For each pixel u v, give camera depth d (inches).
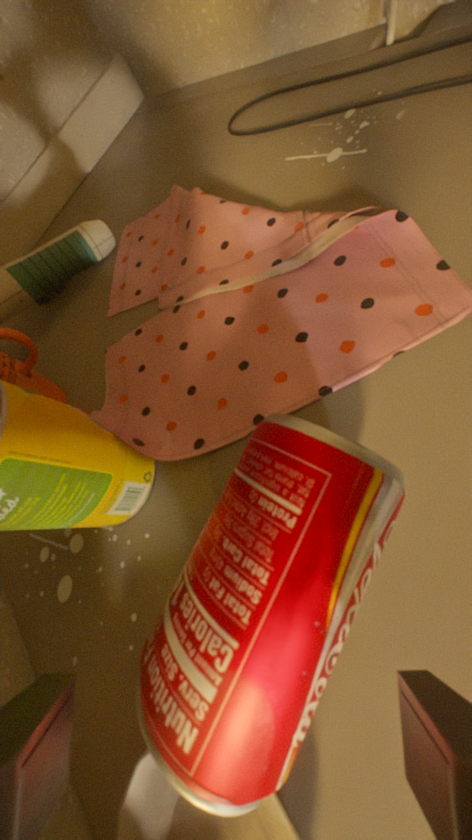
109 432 6.86
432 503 5.04
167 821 4.94
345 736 4.48
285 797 4.53
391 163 8.22
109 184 17.15
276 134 11.31
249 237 9.40
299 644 3.21
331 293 7.43
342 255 7.71
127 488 6.98
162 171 14.62
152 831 4.90
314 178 9.42
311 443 3.64
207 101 15.29
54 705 2.58
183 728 3.14
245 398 7.34
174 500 7.35
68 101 17.70
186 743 3.08
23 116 16.59
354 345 6.64
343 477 3.45
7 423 4.71
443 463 5.18
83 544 8.14
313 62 12.04
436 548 4.81
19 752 2.17
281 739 3.16
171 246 11.32
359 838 4.05
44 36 15.88
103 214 15.93
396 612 4.74
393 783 4.10
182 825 4.86
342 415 6.27
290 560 3.32
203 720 3.10
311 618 3.25
